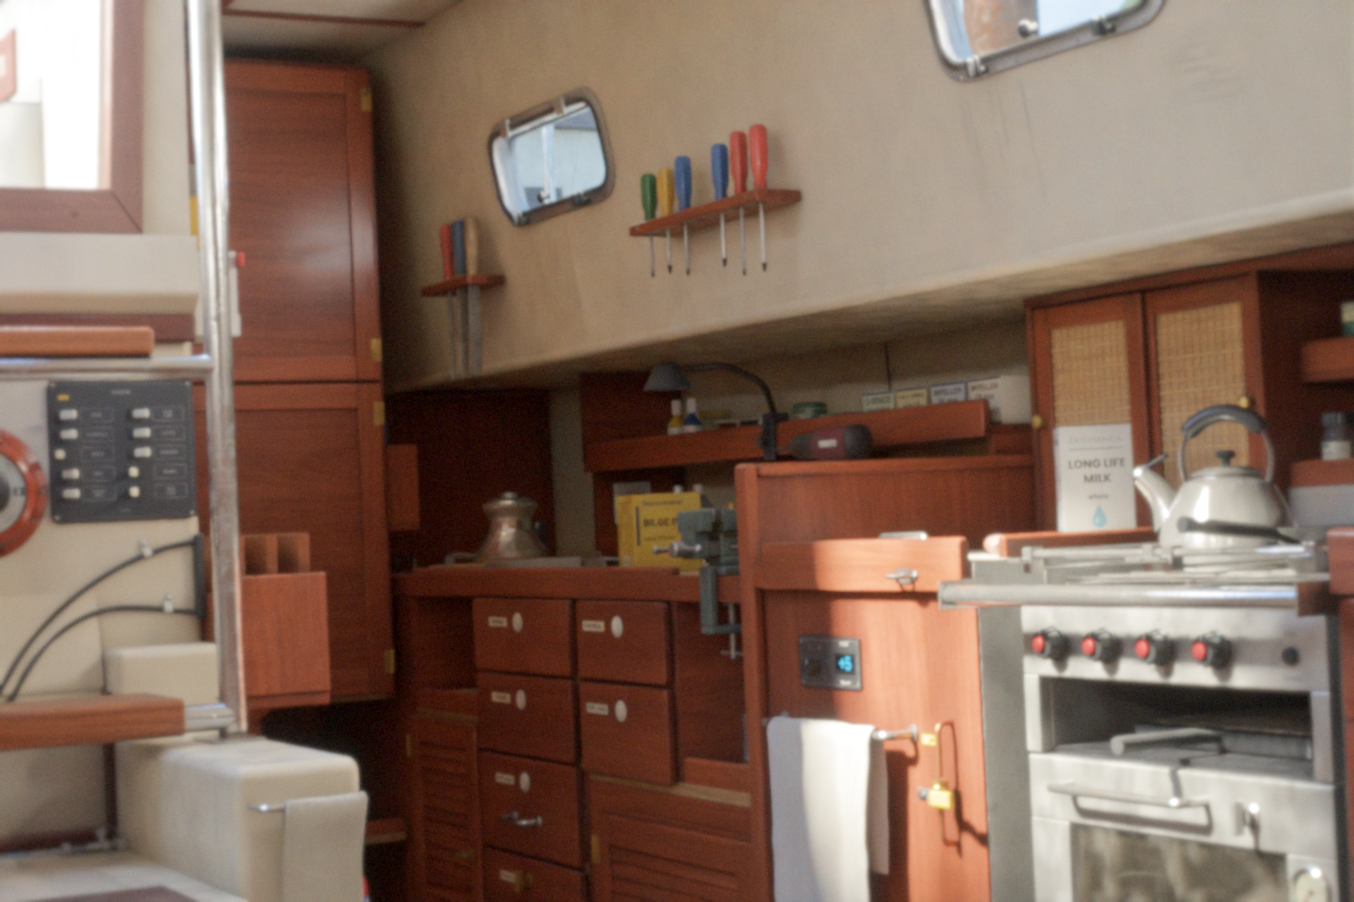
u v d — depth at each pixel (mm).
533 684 3857
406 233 4613
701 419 4648
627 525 3736
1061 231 2834
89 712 2447
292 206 4340
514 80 4041
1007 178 2903
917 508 3283
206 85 2556
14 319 2668
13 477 2642
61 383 2704
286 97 4345
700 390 4649
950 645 2755
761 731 3128
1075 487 2962
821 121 3237
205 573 2904
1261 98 2486
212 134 2555
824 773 2920
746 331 3793
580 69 3821
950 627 2754
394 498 4437
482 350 4419
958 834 2750
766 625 3140
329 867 2238
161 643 2752
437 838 4269
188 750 2461
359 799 2259
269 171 4321
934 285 3093
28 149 3254
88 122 2803
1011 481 3369
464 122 4259
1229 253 2904
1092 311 3258
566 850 3760
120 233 2732
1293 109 2449
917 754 2823
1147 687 2735
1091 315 3260
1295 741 2384
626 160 3754
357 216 4399
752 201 3295
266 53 4513
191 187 4244
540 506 5109
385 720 4522
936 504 3300
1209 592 2271
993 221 2948
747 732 3151
